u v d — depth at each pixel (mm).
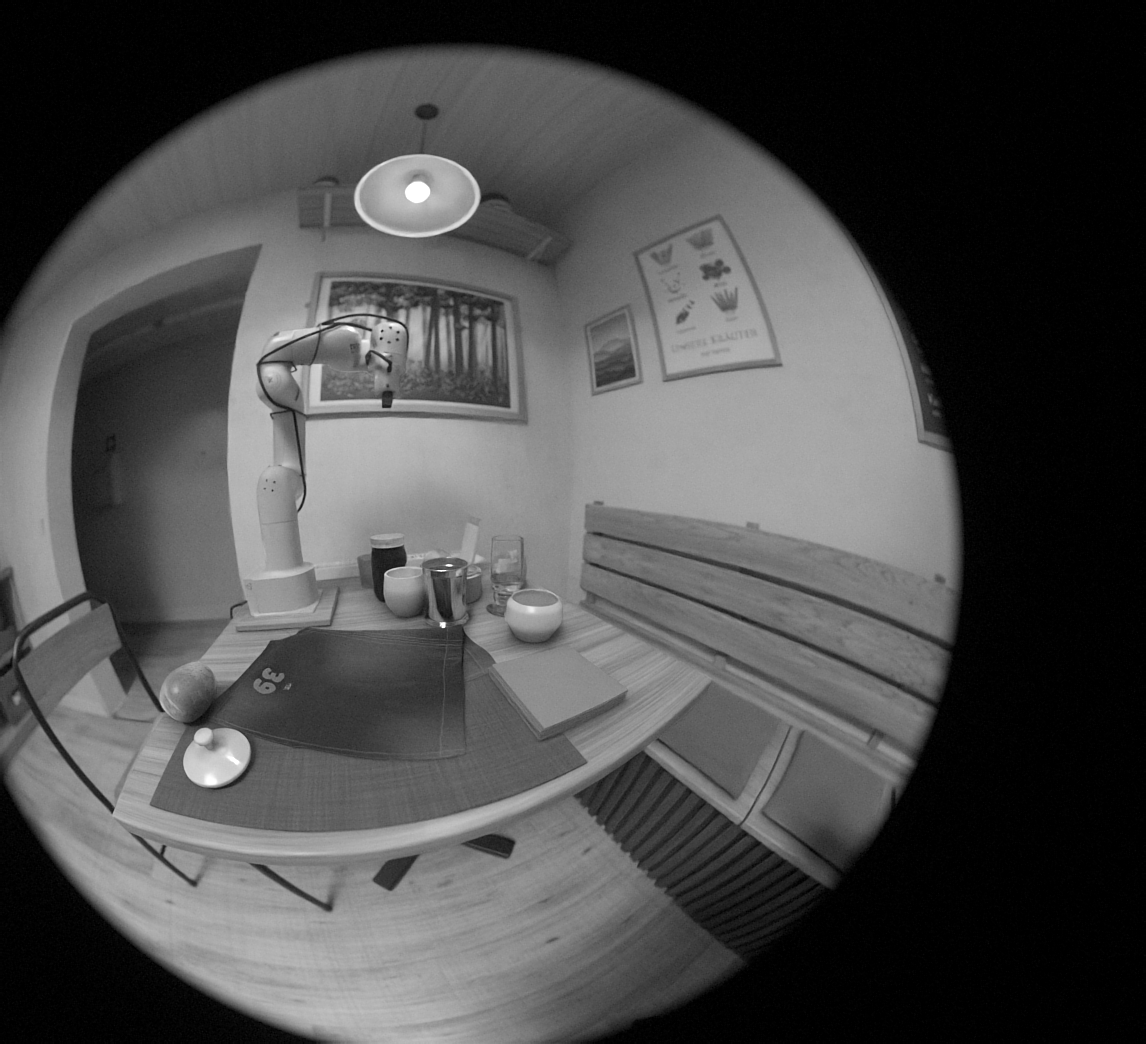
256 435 774
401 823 152
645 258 538
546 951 187
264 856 98
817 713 253
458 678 327
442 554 732
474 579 576
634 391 832
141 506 1507
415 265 793
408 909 343
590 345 955
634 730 225
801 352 232
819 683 261
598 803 577
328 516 923
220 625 1846
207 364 1496
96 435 1095
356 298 756
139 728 652
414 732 249
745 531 516
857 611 196
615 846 469
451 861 508
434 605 473
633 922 196
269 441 796
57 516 430
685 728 425
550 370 1095
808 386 255
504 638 441
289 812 142
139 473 1440
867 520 170
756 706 391
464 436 1031
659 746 437
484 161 446
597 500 1117
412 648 388
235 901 203
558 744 226
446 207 388
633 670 323
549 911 312
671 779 382
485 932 273
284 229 541
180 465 1614
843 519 243
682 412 674
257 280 597
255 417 758
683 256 405
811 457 310
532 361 1057
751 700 417
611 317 804
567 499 1255
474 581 577
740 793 226
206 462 1711
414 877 449
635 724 232
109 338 653
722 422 551
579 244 769
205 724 207
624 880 344
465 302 892
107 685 653
